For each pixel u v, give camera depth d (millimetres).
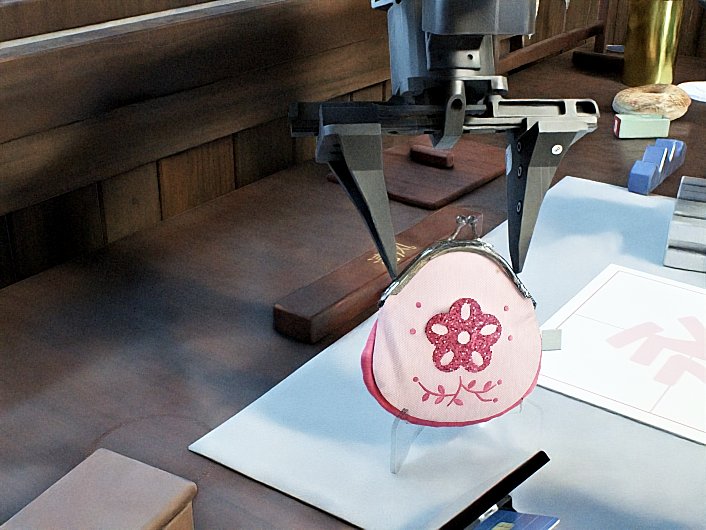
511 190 505
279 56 909
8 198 693
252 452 505
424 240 726
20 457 502
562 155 475
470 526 418
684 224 710
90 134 743
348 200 866
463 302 474
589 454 505
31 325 640
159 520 411
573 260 740
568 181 912
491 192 888
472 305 475
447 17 398
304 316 612
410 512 461
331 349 608
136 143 788
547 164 478
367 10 1015
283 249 762
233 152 932
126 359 599
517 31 402
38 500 420
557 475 488
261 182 910
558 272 719
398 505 466
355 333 628
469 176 907
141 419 537
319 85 984
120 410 545
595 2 1636
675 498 471
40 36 730
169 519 418
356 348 610
